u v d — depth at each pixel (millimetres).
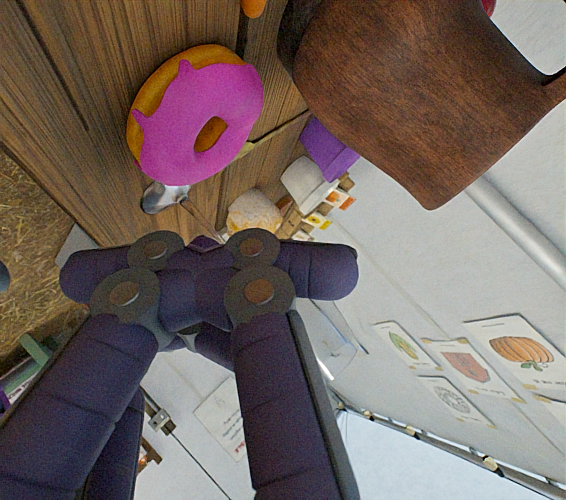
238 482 2801
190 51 173
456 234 847
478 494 1567
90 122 175
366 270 1284
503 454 1477
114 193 244
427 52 188
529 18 492
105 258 106
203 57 174
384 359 1760
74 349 83
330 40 202
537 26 491
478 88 188
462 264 902
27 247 1560
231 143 241
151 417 2674
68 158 184
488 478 1584
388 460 2241
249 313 88
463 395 1387
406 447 2180
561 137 558
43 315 2276
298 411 70
